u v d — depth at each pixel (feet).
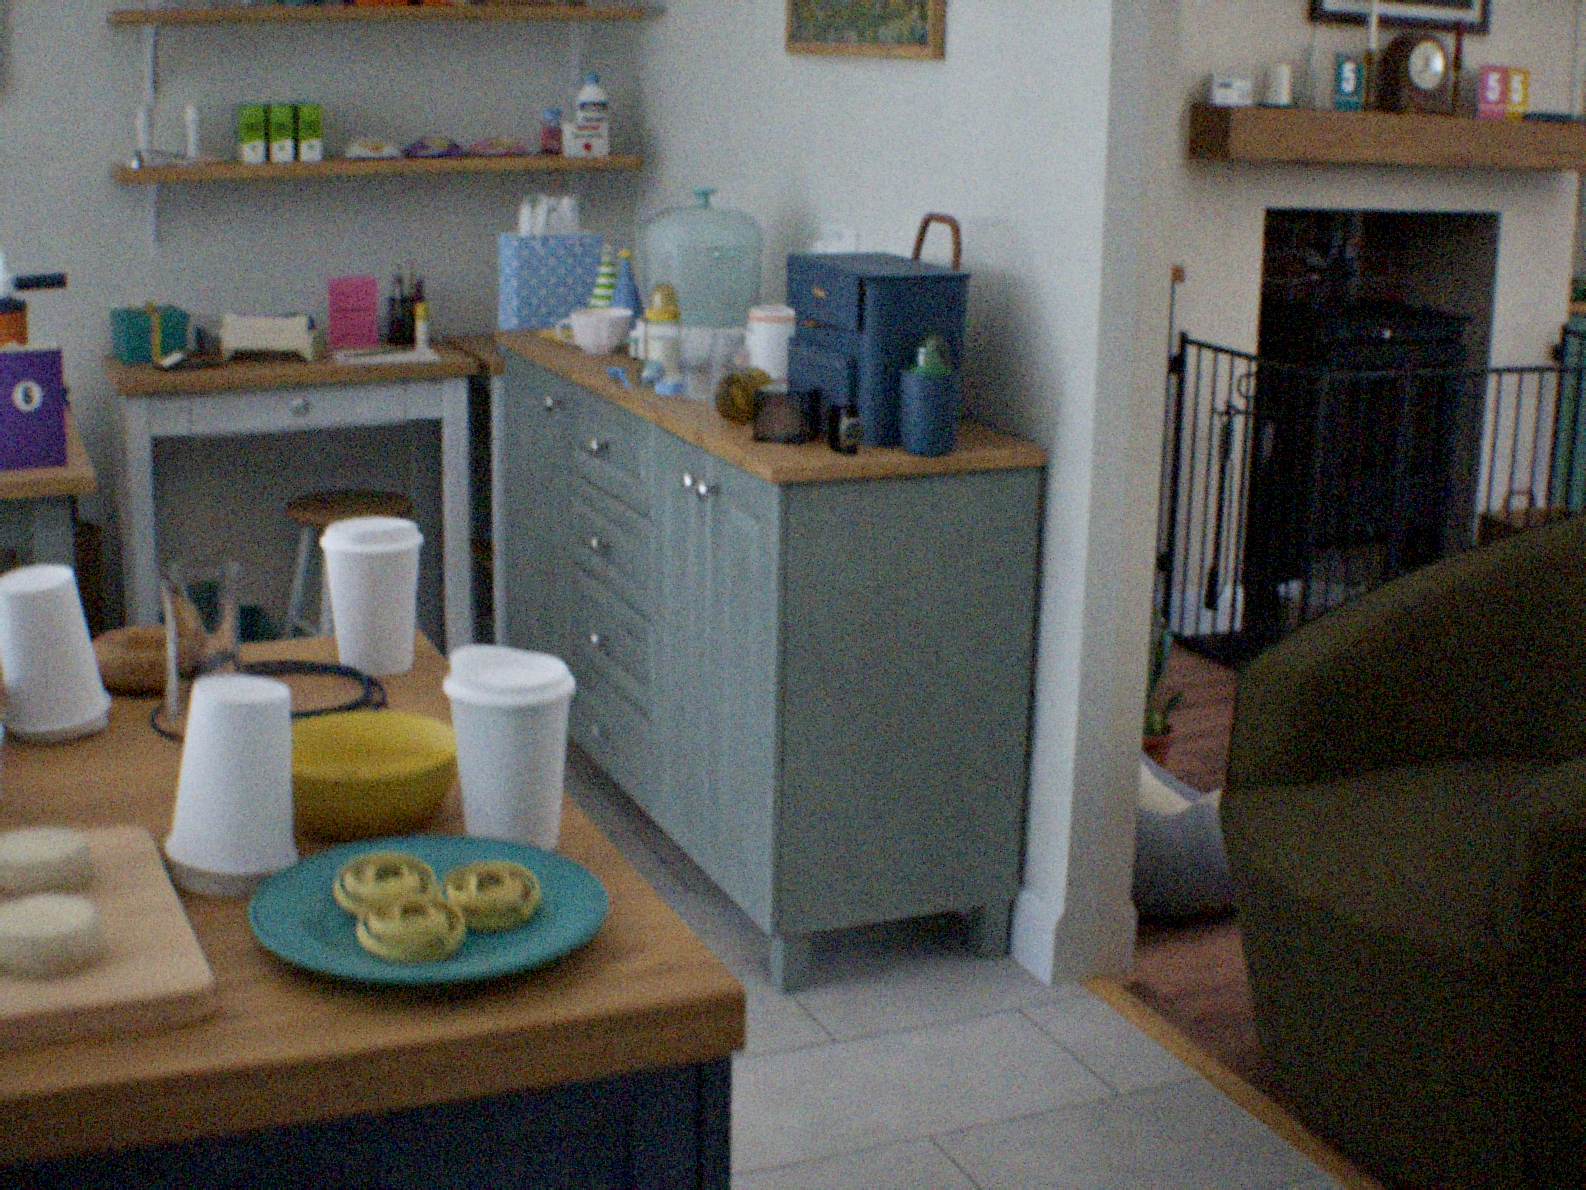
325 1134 3.511
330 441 15.079
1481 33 16.488
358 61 14.460
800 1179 8.714
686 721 11.124
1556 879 7.504
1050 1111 9.317
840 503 9.858
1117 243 9.662
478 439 15.520
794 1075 9.621
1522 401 17.709
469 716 4.167
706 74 14.019
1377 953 8.001
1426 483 15.078
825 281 10.227
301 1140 3.496
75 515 13.967
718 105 13.865
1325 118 15.539
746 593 10.172
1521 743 9.543
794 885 10.281
